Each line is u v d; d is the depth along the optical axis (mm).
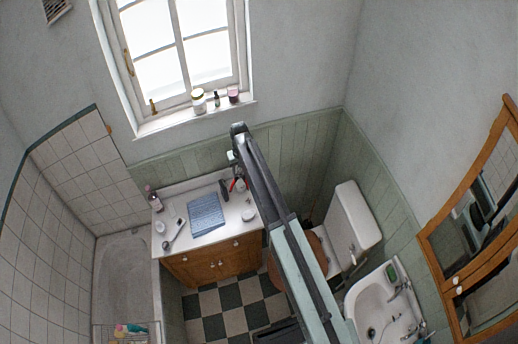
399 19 628
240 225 1178
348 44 988
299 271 484
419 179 737
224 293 1689
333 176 1603
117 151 987
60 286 798
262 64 960
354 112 1182
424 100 627
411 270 809
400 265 880
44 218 795
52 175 874
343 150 1384
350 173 1346
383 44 784
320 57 1010
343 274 1640
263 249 1907
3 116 448
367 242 1035
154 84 968
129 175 1122
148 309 1451
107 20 638
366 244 1030
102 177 1053
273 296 1654
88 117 793
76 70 635
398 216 905
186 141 1123
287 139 1331
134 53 822
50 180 886
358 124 1167
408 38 617
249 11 771
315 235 1474
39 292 586
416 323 707
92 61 653
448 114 510
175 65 945
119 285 1450
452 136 508
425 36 521
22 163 629
